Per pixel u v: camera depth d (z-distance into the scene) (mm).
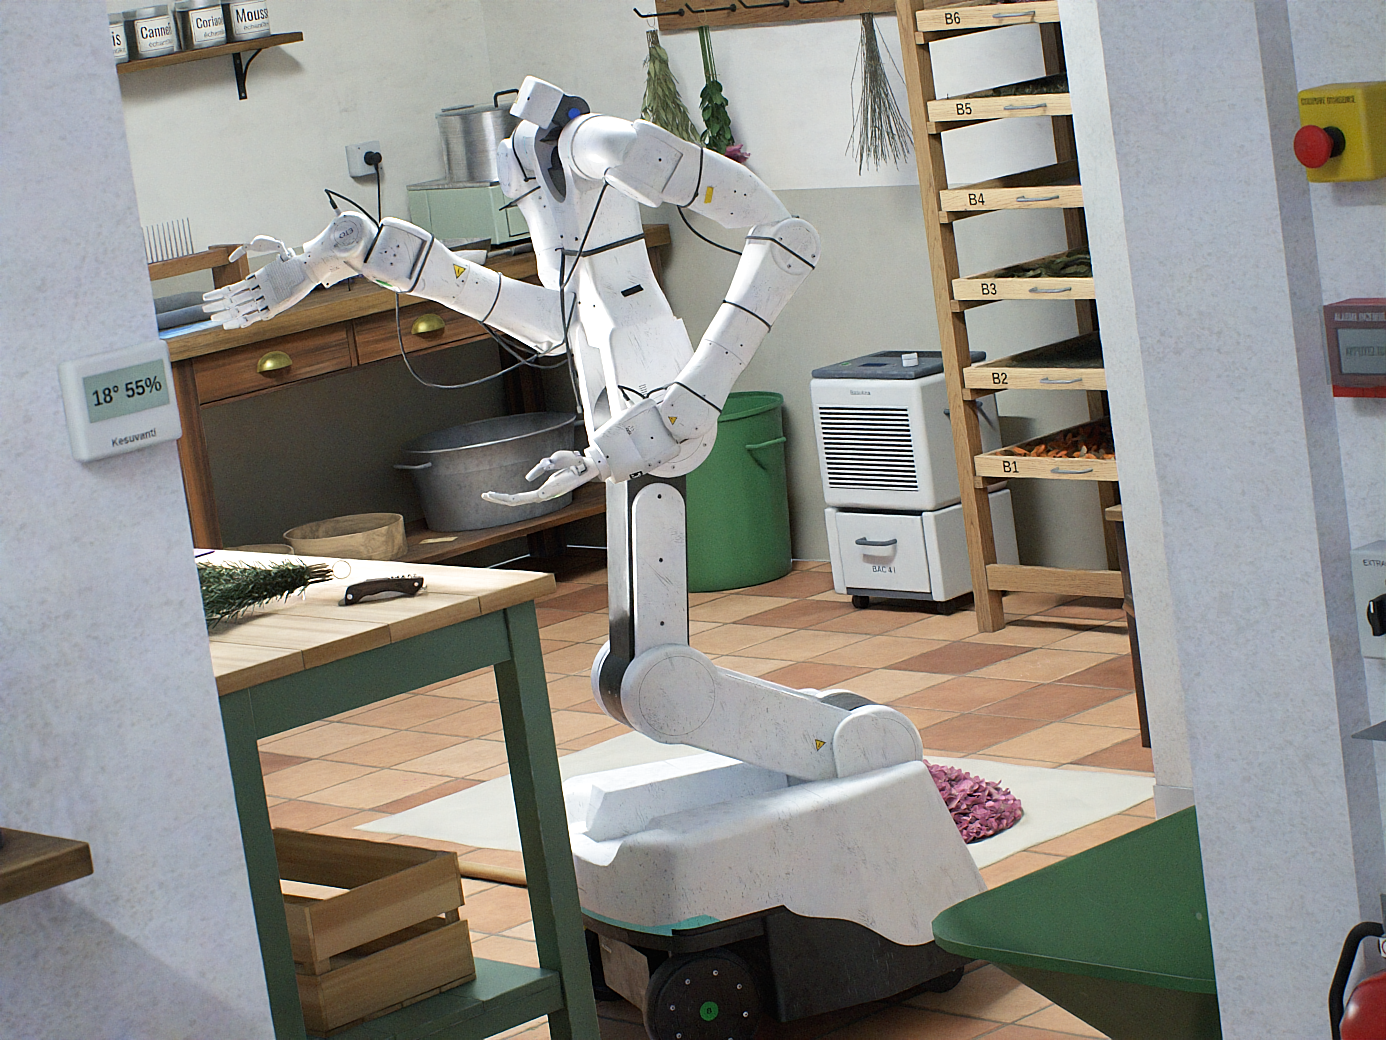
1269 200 3844
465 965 6042
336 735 8912
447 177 10289
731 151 9843
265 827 5651
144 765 2971
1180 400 3984
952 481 9222
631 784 6467
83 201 2918
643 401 5999
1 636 2883
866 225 9750
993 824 7300
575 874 6046
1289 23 3840
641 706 6221
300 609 5962
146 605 2968
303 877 6301
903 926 6247
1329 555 3906
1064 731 7998
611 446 5982
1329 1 3799
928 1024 6243
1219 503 3976
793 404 10081
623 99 10296
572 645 9534
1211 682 4036
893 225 9683
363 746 8763
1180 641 4055
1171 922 4990
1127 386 6936
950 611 9269
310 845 6269
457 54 10579
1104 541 9402
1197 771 4077
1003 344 9502
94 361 2906
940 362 9214
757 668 8986
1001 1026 6184
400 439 10494
